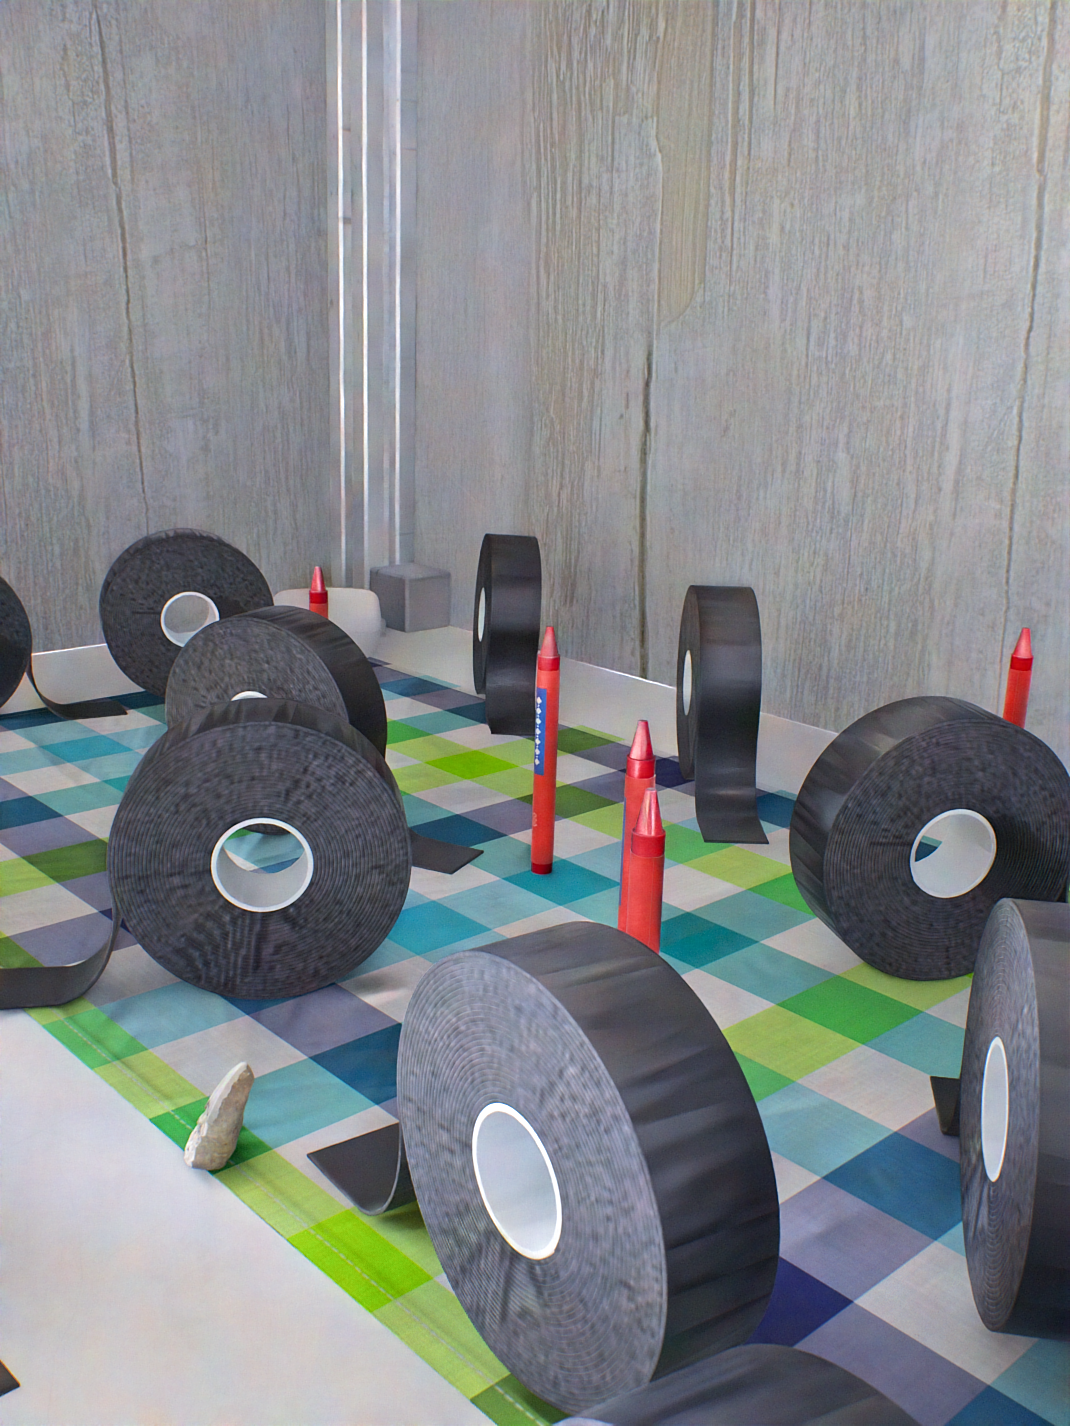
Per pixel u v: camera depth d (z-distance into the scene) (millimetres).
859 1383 153
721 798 570
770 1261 235
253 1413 256
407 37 829
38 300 757
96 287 777
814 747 669
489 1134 266
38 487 780
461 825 551
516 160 791
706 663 566
